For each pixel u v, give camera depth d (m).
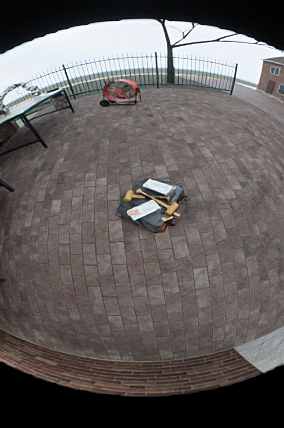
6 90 0.756
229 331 0.632
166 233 1.097
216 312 0.760
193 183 1.290
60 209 1.241
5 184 1.244
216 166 1.379
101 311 0.818
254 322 0.633
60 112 2.557
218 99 2.634
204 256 0.997
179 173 1.349
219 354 0.443
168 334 0.689
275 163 1.403
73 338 0.646
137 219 1.122
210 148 1.515
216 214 1.142
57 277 0.954
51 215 1.215
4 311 0.699
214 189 1.251
